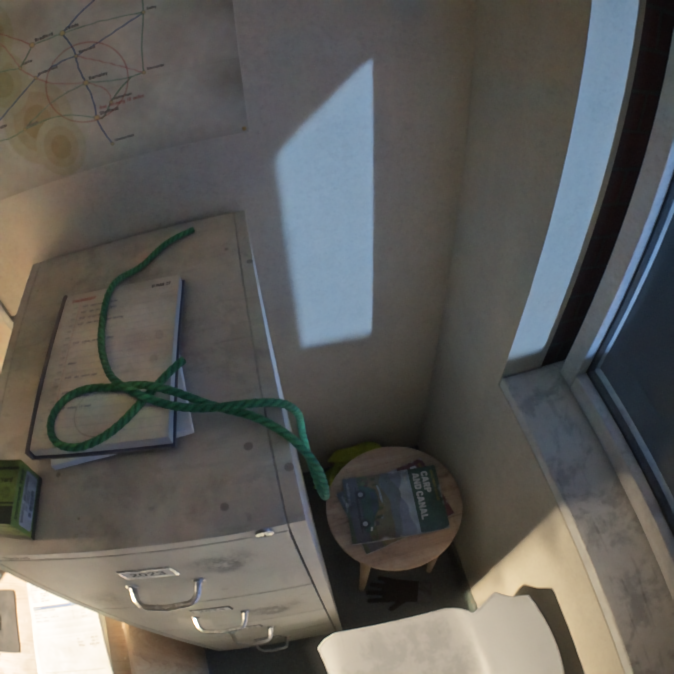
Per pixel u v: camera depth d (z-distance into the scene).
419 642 1.077
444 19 0.713
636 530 0.750
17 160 0.699
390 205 1.014
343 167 0.918
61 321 0.680
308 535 0.541
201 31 0.644
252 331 0.689
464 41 0.753
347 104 0.816
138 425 0.551
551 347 0.996
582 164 0.636
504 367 1.003
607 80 0.526
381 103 0.828
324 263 1.093
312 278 1.118
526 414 0.958
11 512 0.437
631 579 0.684
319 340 1.284
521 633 0.890
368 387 1.502
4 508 0.440
